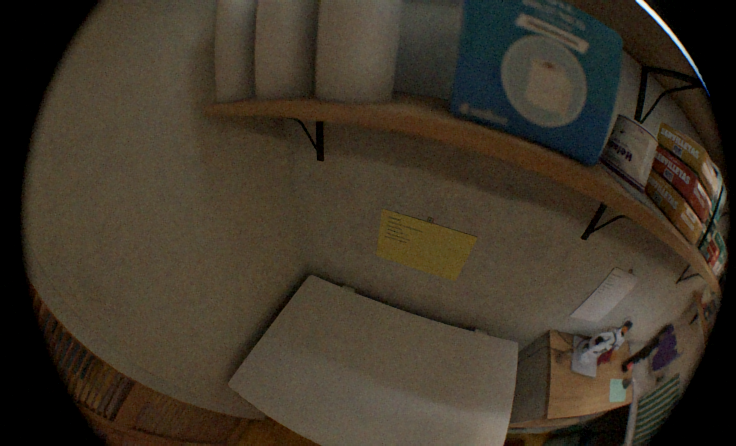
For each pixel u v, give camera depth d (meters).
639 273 0.379
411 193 0.611
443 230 0.635
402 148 0.547
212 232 0.490
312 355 0.654
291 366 0.608
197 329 0.466
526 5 0.115
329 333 0.731
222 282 0.557
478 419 0.472
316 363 0.632
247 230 0.623
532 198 0.477
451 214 0.599
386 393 0.569
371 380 0.604
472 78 0.196
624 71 0.180
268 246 0.745
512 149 0.191
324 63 0.229
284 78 0.264
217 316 0.548
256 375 0.553
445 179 0.550
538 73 0.159
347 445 0.411
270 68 0.251
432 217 0.628
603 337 0.454
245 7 0.206
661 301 0.327
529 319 0.704
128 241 0.251
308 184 0.737
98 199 0.167
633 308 0.439
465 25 0.163
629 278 0.410
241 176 0.541
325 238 0.864
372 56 0.220
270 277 0.798
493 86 0.191
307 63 0.268
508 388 0.551
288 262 0.900
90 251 0.153
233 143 0.476
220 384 0.557
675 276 0.251
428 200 0.603
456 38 0.345
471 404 0.523
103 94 0.109
